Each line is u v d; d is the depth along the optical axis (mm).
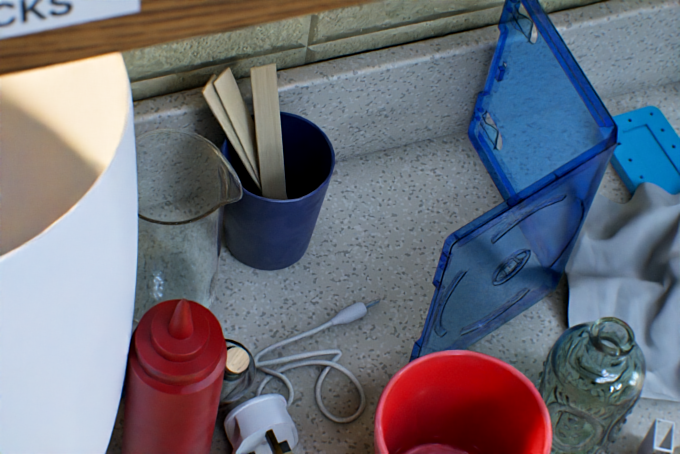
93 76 829
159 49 1013
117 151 728
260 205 1018
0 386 732
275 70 1023
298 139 1068
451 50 1097
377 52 1088
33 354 733
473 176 1162
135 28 484
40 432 782
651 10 1143
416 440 1016
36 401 760
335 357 1052
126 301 805
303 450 1017
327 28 1058
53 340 738
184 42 1017
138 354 855
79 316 747
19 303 703
